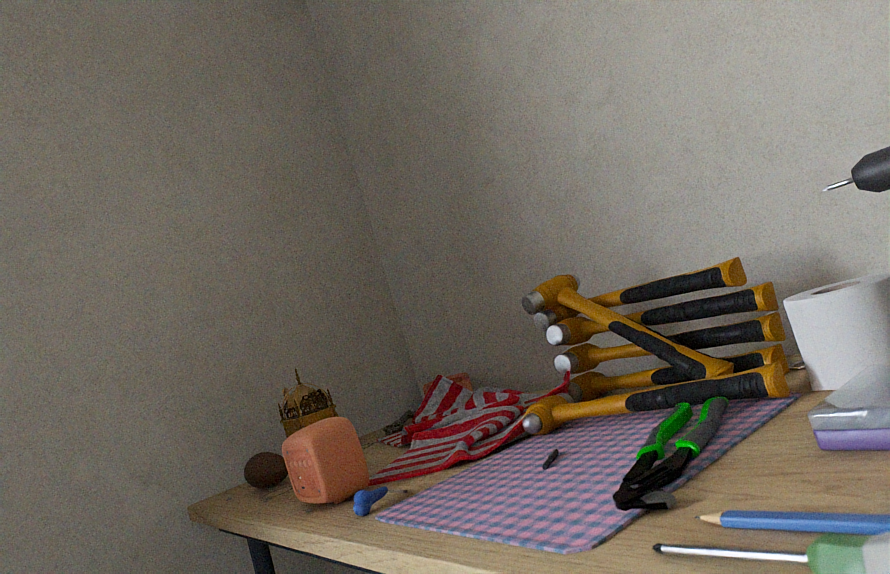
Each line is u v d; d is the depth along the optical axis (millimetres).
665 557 357
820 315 583
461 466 744
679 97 888
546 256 1135
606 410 714
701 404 680
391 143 1440
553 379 1175
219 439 1212
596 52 980
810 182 776
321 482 720
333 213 1507
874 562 257
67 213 1149
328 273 1456
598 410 721
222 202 1341
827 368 588
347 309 1463
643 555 368
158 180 1268
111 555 1055
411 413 1295
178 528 1128
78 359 1100
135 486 1103
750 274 854
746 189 838
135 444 1121
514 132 1142
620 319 818
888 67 694
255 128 1436
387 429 1189
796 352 825
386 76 1411
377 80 1440
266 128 1454
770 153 806
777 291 830
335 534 611
